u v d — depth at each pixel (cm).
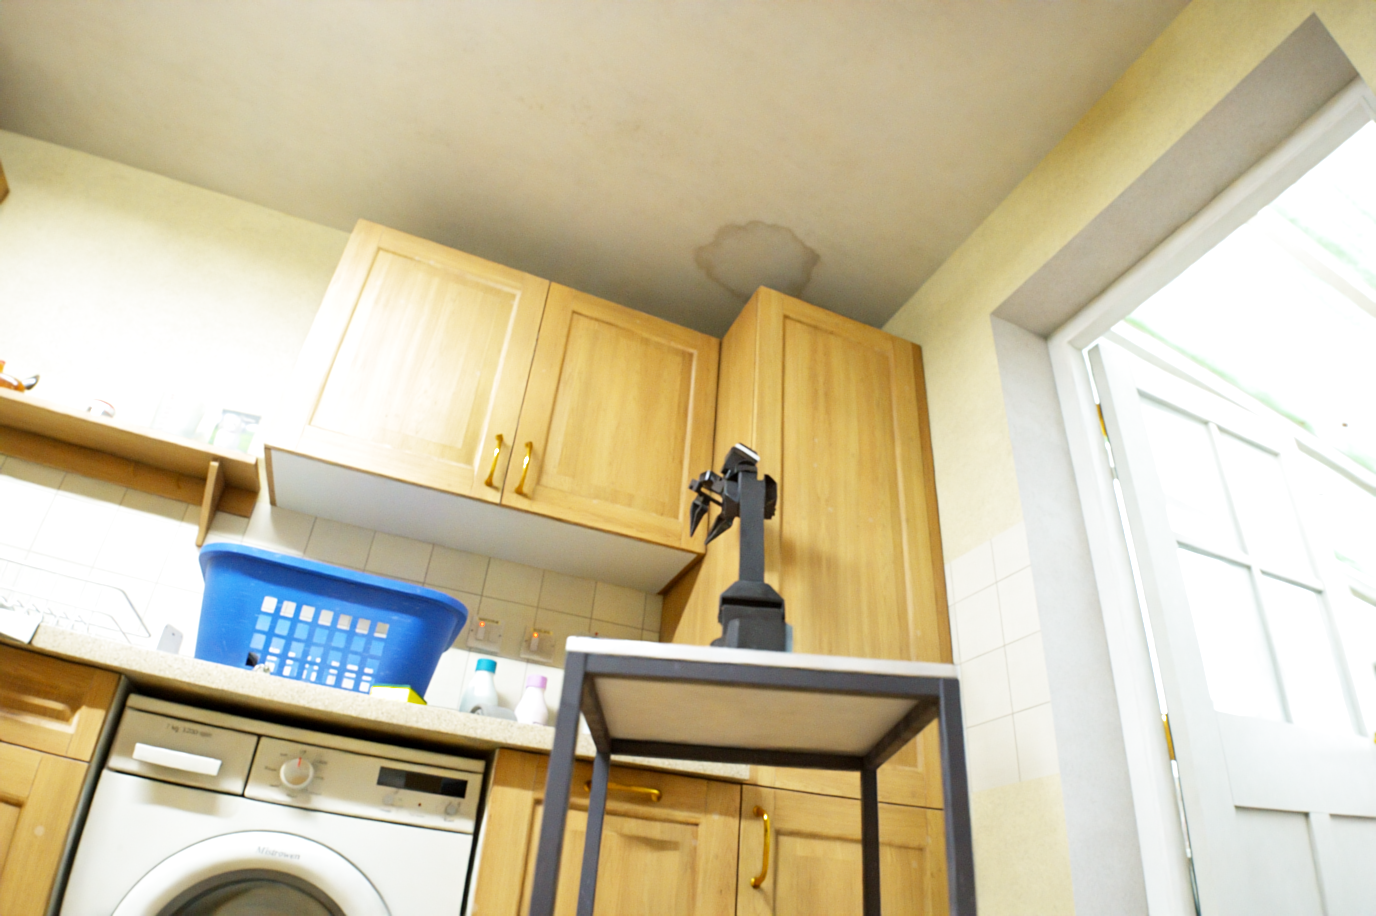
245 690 120.3
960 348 217.9
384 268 202.5
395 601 148.4
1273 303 247.9
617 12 177.7
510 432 195.3
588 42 184.5
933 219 223.7
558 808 82.8
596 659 91.5
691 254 240.8
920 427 219.6
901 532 199.2
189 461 181.2
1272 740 164.5
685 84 192.8
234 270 218.7
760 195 220.5
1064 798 146.0
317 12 178.8
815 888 147.1
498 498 185.8
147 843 110.2
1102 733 157.6
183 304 207.7
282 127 207.5
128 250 207.5
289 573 141.8
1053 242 191.7
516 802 132.9
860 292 250.2
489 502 185.4
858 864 152.9
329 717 128.1
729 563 186.5
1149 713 157.1
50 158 208.9
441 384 193.7
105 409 174.9
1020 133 197.8
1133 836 148.6
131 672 116.0
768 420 197.1
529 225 234.7
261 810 119.2
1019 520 178.4
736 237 234.1
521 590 211.3
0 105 198.4
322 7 177.7
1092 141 186.4
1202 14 159.6
